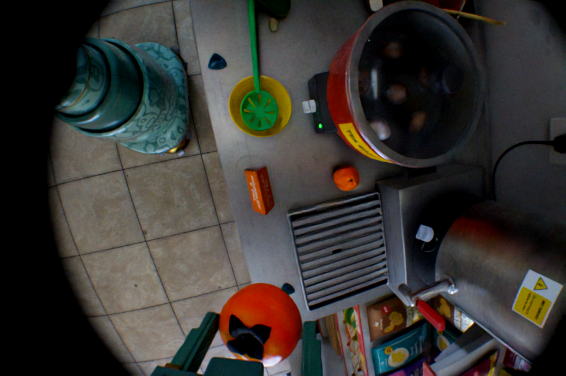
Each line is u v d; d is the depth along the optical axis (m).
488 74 0.532
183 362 0.152
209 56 0.447
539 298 0.266
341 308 0.628
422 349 0.792
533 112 0.454
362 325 0.735
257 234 0.530
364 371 0.794
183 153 1.104
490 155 0.559
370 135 0.368
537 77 0.428
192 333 0.183
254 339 0.202
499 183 0.570
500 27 0.471
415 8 0.358
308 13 0.489
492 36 0.495
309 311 0.575
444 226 0.454
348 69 0.344
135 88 0.647
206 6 0.429
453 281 0.401
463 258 0.391
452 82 0.328
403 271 0.554
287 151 0.522
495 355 0.479
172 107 0.887
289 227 0.545
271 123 0.467
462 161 0.633
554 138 0.380
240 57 0.465
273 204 0.523
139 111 0.689
